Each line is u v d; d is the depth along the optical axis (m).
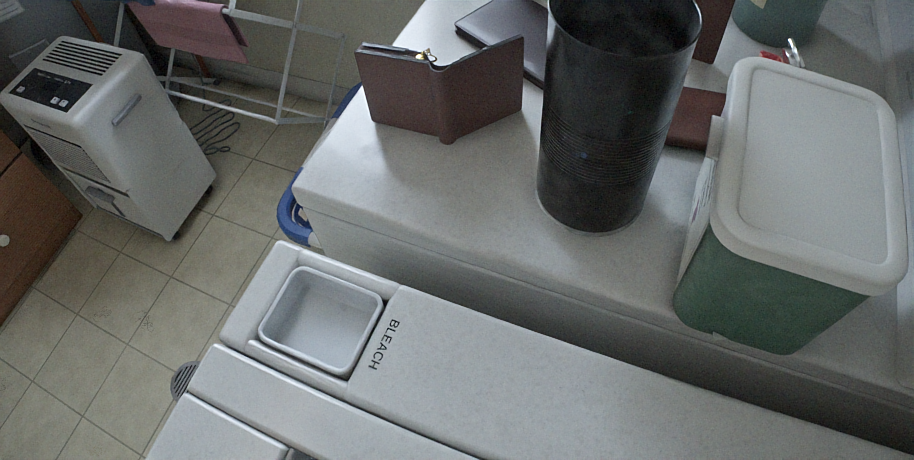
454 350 0.442
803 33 0.595
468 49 0.629
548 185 0.471
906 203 0.477
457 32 0.640
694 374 0.519
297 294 0.497
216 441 0.405
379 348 0.445
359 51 0.494
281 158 1.766
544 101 0.416
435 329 0.452
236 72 1.942
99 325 1.476
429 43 0.639
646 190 0.463
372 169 0.543
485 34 0.618
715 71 0.596
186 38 1.219
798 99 0.377
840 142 0.354
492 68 0.507
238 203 1.680
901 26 0.591
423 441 0.401
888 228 0.315
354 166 0.546
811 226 0.320
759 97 0.379
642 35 0.415
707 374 0.508
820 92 0.380
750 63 0.395
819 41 0.622
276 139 1.812
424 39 0.643
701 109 0.547
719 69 0.598
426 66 0.484
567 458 0.392
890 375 0.404
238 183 1.722
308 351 0.472
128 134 1.294
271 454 0.399
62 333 1.466
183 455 0.399
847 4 0.664
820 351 0.420
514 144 0.550
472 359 0.437
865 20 0.645
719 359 0.475
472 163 0.540
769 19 0.590
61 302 1.522
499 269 0.499
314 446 0.401
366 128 0.572
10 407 1.347
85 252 1.615
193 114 1.907
